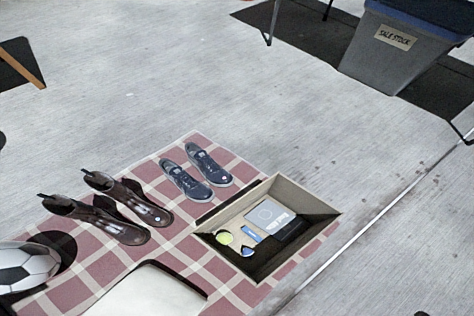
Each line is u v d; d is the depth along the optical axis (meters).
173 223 0.648
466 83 0.980
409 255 0.646
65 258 0.594
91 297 0.559
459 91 0.956
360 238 0.661
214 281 0.587
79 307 0.548
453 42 0.660
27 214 0.645
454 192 0.743
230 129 0.811
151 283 0.499
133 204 0.569
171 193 0.688
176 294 0.502
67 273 0.579
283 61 0.986
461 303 0.598
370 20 0.745
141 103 0.844
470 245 0.668
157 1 1.139
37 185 0.685
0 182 0.683
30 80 0.806
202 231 0.512
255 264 0.596
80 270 0.584
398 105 0.903
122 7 1.103
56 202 0.494
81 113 0.811
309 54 1.015
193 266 0.601
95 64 0.922
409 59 0.770
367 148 0.803
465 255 0.654
